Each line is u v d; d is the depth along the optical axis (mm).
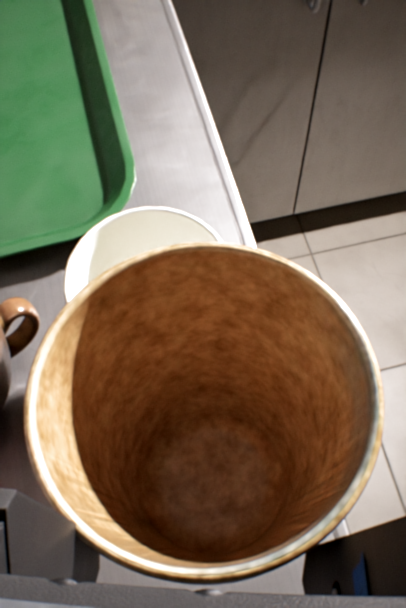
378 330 1427
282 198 1389
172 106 547
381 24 1003
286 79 1070
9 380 393
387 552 96
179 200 499
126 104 549
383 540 99
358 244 1535
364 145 1287
